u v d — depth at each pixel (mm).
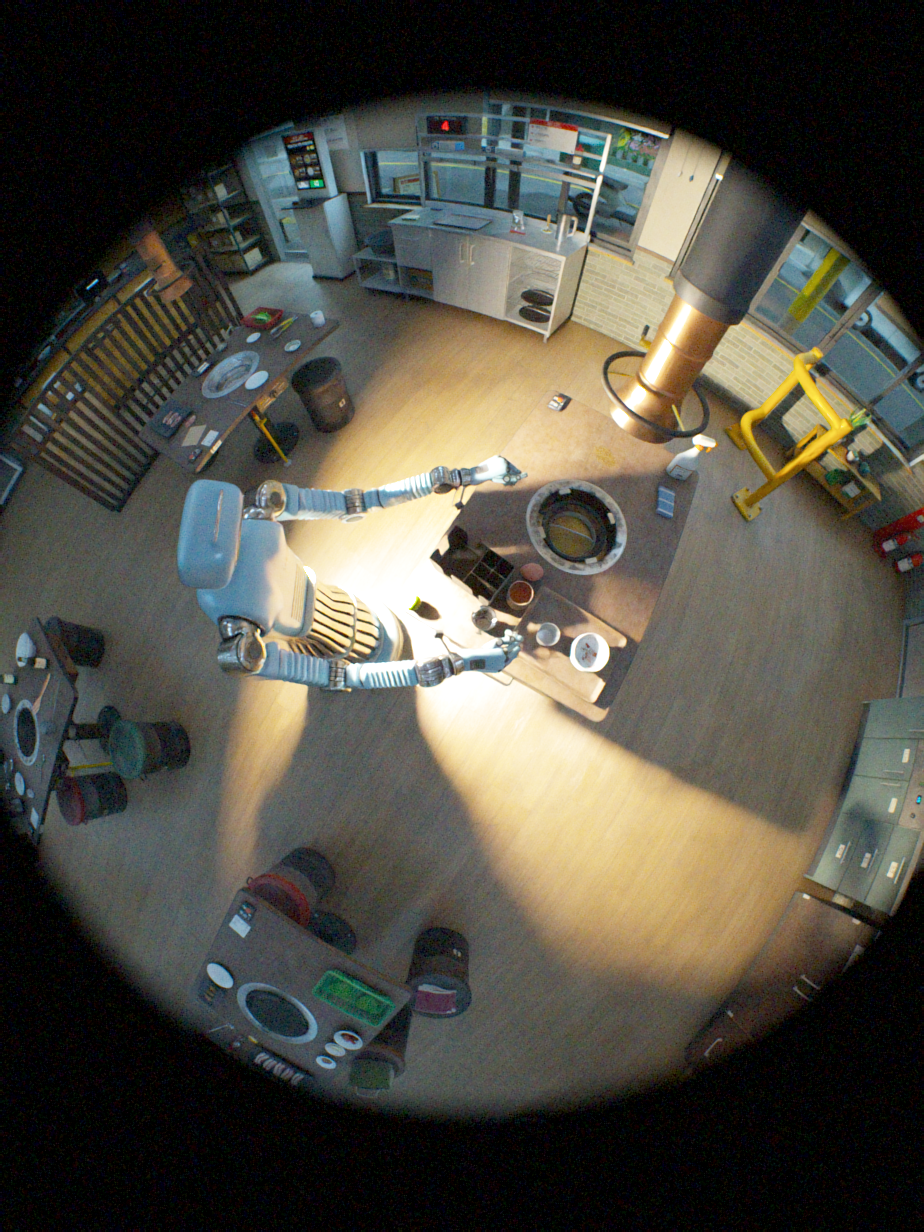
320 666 907
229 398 1473
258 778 1718
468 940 1529
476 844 1684
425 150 1300
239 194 2015
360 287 2731
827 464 2175
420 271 2348
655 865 1644
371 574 2008
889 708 1557
